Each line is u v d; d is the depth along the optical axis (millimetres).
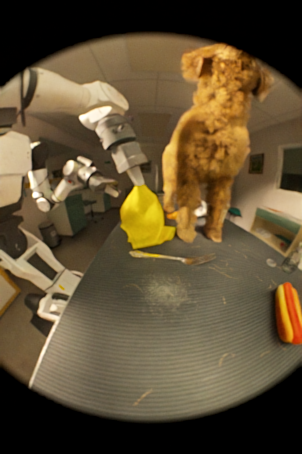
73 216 1740
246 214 1828
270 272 174
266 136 915
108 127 174
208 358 60
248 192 1717
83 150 2354
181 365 58
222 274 197
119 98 133
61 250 1449
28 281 780
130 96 817
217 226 335
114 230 392
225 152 178
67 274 364
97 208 3221
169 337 94
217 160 194
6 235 192
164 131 1955
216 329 96
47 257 327
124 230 395
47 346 53
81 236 1922
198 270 214
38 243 315
